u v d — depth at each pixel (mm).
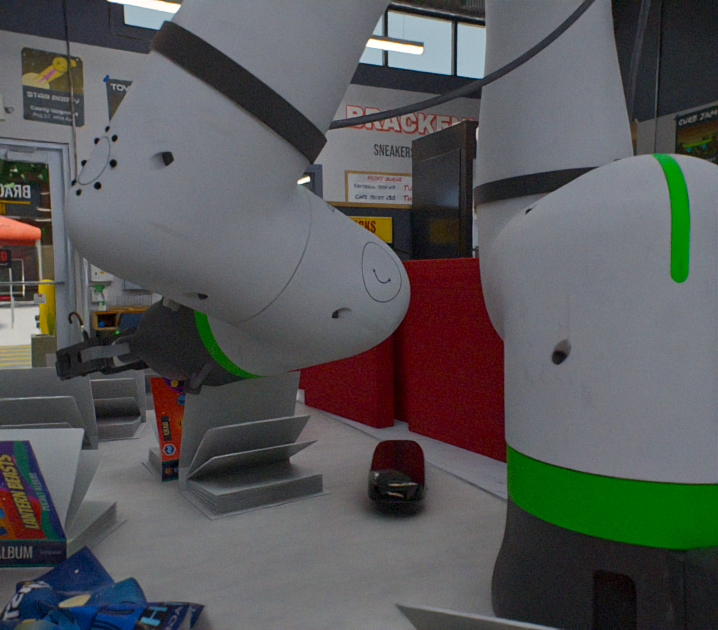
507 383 388
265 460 637
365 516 545
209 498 564
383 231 4254
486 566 454
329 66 366
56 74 5650
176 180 350
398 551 478
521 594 366
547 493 354
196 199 354
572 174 500
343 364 893
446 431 757
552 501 351
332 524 529
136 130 353
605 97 511
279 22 346
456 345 736
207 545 495
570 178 500
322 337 445
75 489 504
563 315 340
